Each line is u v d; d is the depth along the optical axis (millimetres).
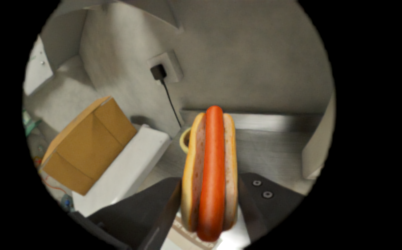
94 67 619
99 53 462
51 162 141
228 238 75
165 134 382
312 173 64
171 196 53
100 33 352
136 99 537
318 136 76
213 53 214
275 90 180
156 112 509
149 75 368
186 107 375
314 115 119
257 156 188
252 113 227
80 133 245
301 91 138
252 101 231
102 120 315
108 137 331
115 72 486
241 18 137
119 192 220
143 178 283
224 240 74
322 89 95
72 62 604
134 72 402
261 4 98
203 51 223
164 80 298
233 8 131
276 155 163
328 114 56
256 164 175
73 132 225
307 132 145
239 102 254
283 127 188
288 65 134
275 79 168
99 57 488
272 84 178
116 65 441
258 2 99
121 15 247
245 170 177
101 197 205
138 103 553
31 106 349
